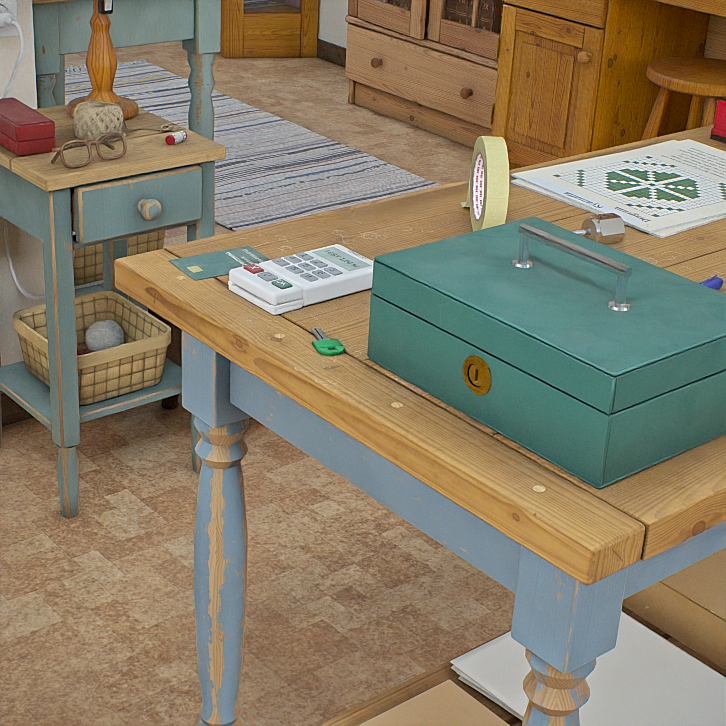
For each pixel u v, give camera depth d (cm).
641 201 152.2
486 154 135.4
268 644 206.0
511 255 111.7
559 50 377.3
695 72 351.4
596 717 159.8
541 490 96.3
